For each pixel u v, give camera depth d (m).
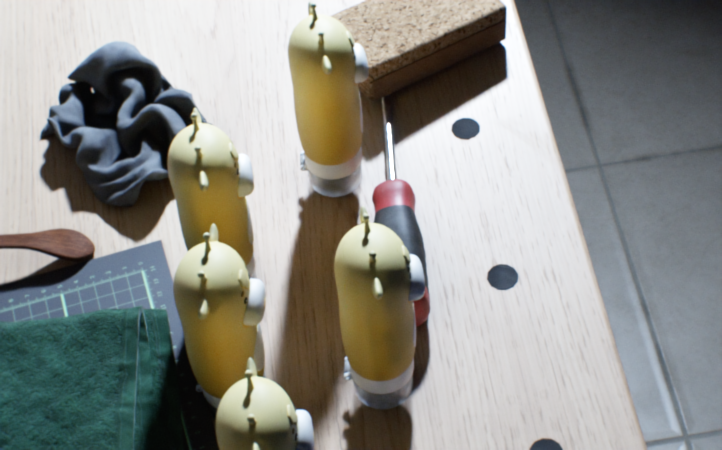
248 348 0.765
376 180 0.926
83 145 0.926
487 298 0.864
